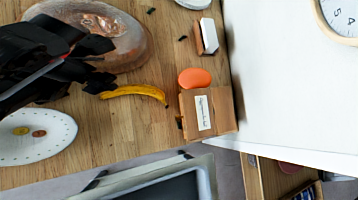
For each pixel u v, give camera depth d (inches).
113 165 42.08
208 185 27.88
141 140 23.94
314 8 14.47
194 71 26.05
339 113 16.08
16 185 17.45
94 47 16.63
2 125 17.11
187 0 28.83
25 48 11.83
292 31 19.82
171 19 28.33
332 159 16.92
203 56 30.60
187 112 24.43
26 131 18.07
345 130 15.76
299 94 19.87
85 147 20.66
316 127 18.37
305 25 18.25
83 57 16.17
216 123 26.74
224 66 32.95
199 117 25.32
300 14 18.65
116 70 22.92
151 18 26.61
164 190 27.46
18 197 33.45
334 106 16.42
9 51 11.39
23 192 33.87
